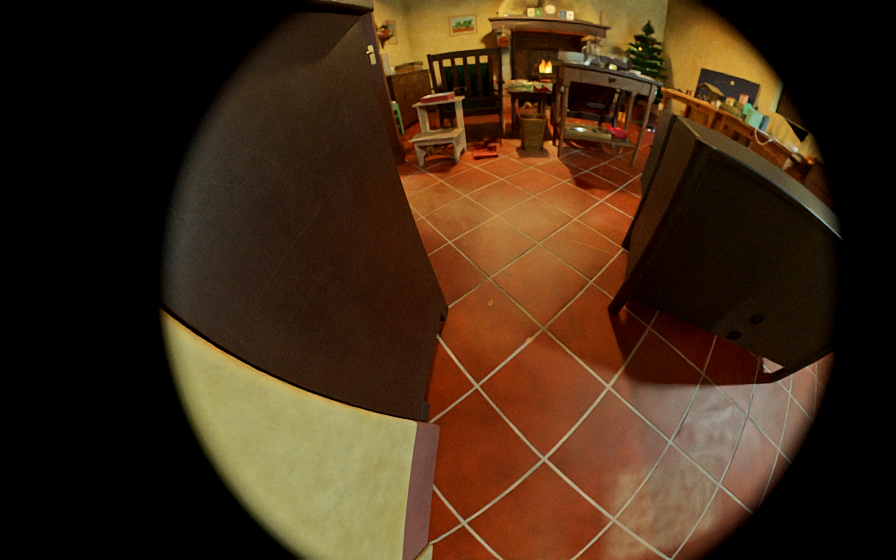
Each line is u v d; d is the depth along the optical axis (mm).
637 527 345
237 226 114
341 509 154
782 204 240
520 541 366
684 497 366
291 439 128
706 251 443
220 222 95
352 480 194
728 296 475
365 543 162
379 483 250
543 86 1678
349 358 288
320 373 224
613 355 706
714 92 1433
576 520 395
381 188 360
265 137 121
